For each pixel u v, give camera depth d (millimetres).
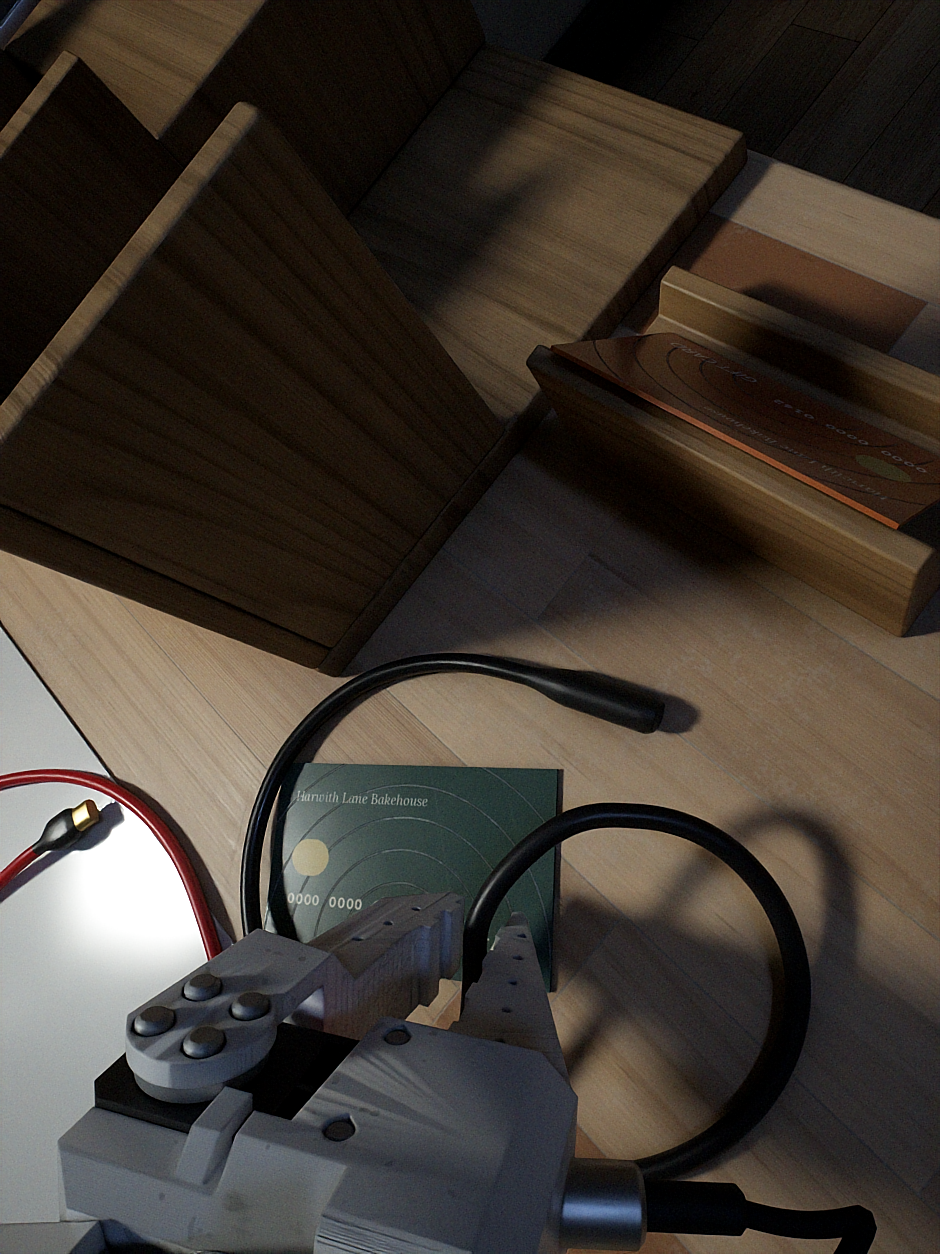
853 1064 181
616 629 228
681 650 220
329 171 279
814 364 210
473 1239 97
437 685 244
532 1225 105
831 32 1337
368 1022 164
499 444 246
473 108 287
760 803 202
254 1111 115
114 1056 248
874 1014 182
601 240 252
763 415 195
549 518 246
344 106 270
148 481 168
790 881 195
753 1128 184
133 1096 123
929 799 189
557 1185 115
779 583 215
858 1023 182
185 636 285
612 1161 126
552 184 265
